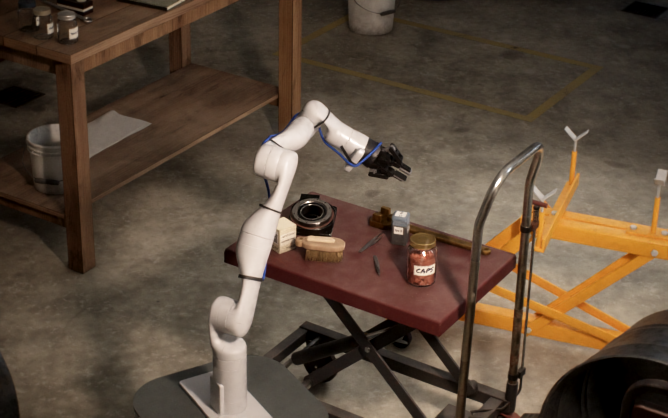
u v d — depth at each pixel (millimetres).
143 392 4171
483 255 4231
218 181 6035
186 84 6358
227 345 3991
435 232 4317
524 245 4119
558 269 5455
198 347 4935
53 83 6903
